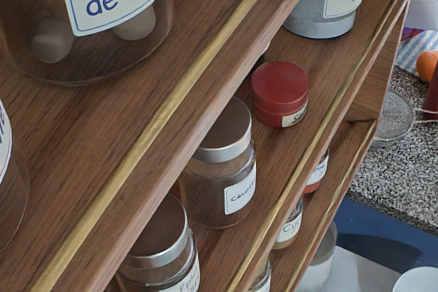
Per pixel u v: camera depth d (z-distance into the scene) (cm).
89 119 28.2
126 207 26.3
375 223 121.3
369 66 62.2
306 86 55.7
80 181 26.8
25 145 27.6
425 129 118.9
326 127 58.3
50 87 29.0
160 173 27.0
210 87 29.0
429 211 111.4
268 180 55.8
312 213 82.6
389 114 116.1
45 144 27.6
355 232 126.8
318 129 55.0
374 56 62.5
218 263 52.4
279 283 78.5
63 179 26.8
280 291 78.1
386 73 78.4
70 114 28.3
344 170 85.5
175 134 27.8
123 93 28.8
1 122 22.2
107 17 25.6
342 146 87.1
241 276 49.5
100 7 25.0
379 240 125.2
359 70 61.3
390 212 112.9
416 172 114.7
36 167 27.1
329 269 113.5
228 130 45.3
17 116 28.3
